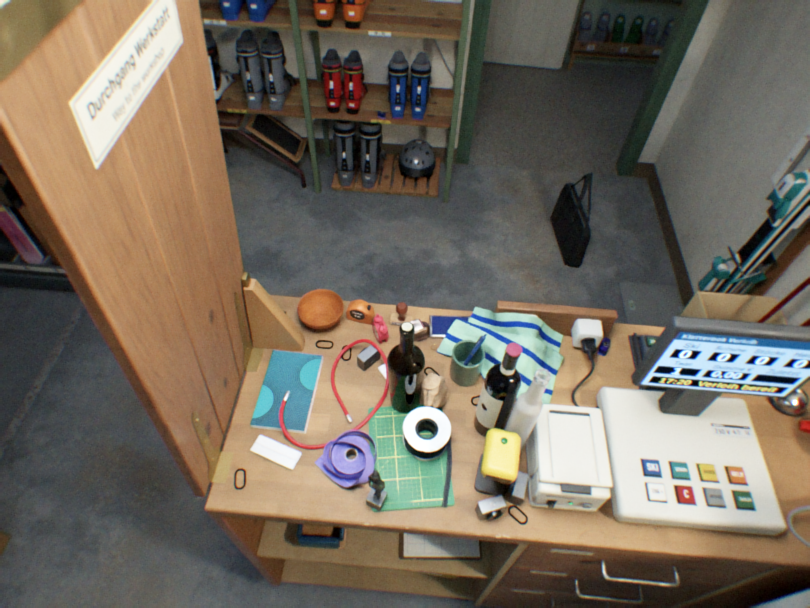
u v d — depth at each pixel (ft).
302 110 9.151
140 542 6.468
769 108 7.048
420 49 9.194
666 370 3.497
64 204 1.650
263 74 9.251
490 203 10.298
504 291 8.992
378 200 10.255
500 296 8.925
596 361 4.543
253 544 4.738
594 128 11.879
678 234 9.328
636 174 10.861
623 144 11.556
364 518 3.714
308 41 9.241
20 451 7.099
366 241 9.595
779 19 6.991
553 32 12.592
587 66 13.472
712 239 8.196
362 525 3.710
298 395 4.212
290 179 10.547
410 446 3.887
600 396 4.201
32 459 7.039
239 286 3.837
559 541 3.665
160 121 2.216
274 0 8.123
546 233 9.851
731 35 8.132
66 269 1.813
